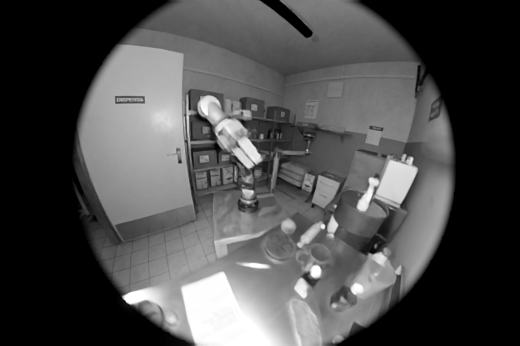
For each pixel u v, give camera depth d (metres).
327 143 2.316
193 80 1.657
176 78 0.965
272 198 1.093
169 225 1.366
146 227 1.164
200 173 1.937
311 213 2.025
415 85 1.058
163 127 1.046
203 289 0.302
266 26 1.178
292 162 2.794
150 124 0.958
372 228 0.511
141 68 0.737
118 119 0.756
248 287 0.333
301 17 0.957
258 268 0.401
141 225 1.118
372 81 1.497
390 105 1.393
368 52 1.229
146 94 0.848
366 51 1.225
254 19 1.064
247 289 0.326
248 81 2.247
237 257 0.434
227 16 1.008
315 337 0.189
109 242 0.915
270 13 0.956
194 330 0.189
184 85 1.605
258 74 2.321
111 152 0.783
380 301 0.251
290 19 0.944
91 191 0.714
